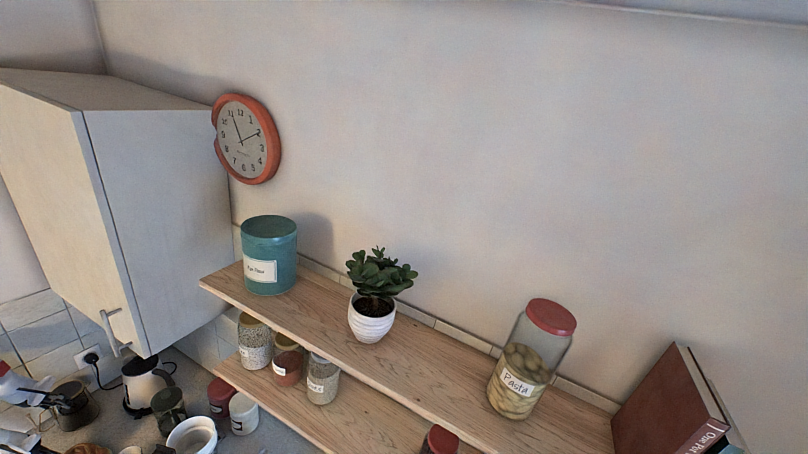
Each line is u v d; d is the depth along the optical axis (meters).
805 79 0.400
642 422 0.543
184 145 0.811
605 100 0.495
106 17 0.942
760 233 0.471
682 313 0.553
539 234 0.613
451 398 0.630
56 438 1.172
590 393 0.677
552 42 0.498
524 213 0.611
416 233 0.735
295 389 0.946
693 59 0.437
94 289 0.893
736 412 0.572
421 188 0.688
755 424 0.565
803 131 0.416
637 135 0.493
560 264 0.615
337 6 0.627
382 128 0.678
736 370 0.548
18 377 0.982
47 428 1.195
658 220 0.520
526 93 0.538
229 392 1.294
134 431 1.238
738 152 0.450
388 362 0.680
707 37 0.424
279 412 0.877
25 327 1.064
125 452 1.110
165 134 0.762
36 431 1.168
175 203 0.841
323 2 0.637
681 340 0.569
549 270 0.629
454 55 0.566
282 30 0.700
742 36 0.410
